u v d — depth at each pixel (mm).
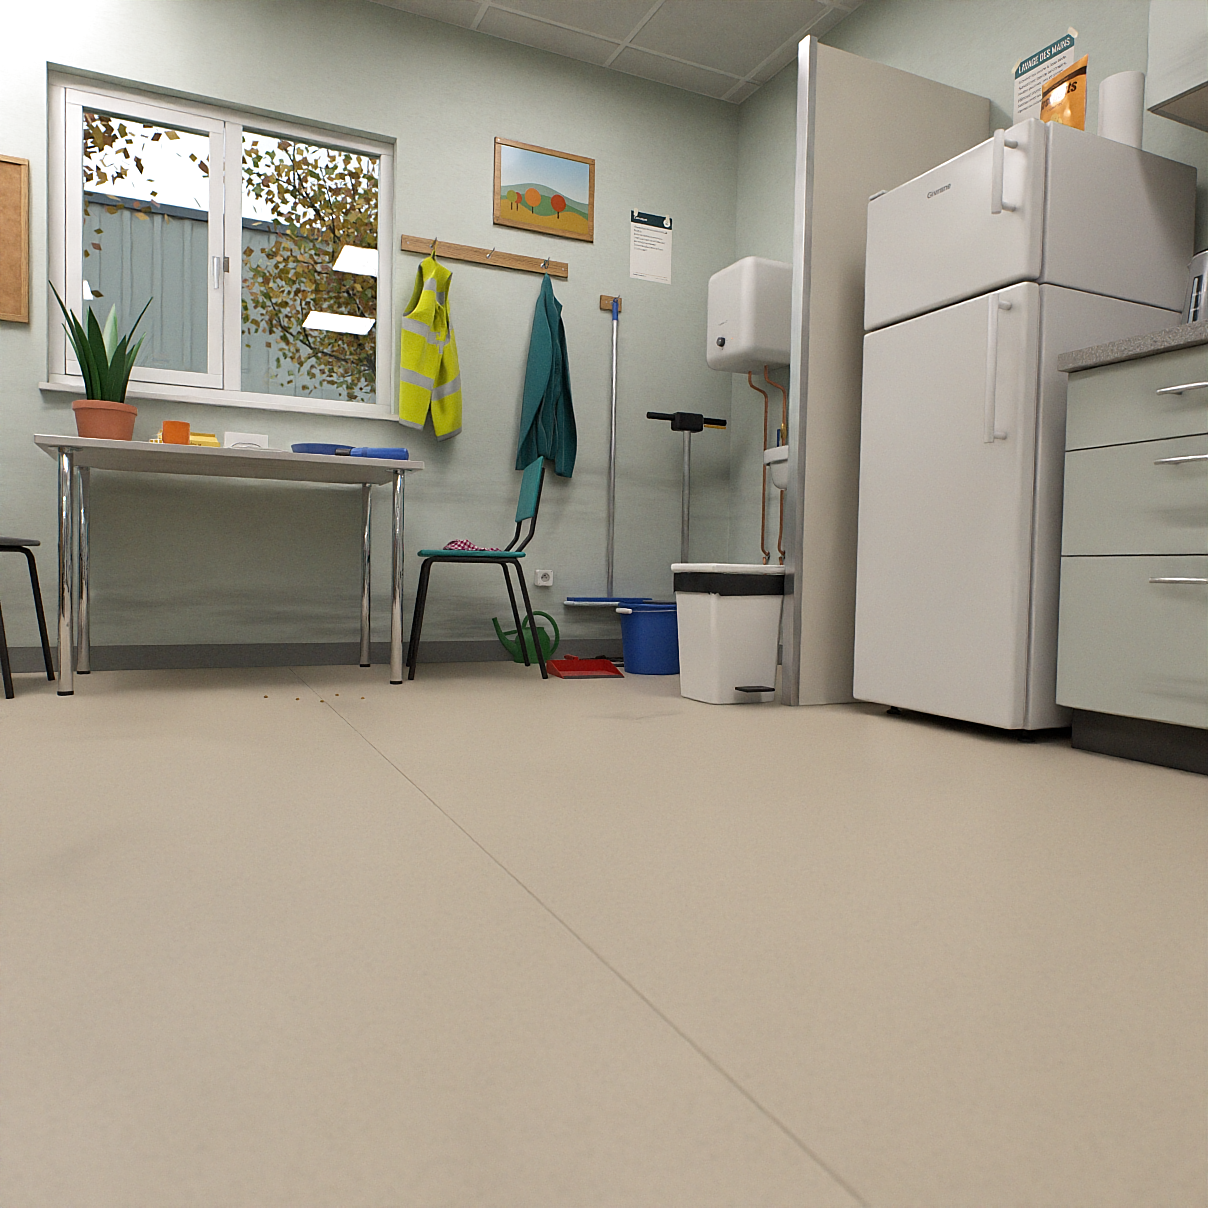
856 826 1415
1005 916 1048
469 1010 799
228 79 3355
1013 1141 627
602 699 2776
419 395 3548
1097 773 1844
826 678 2766
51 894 1057
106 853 1210
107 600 3257
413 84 3640
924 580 2357
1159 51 2112
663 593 4214
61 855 1198
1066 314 2138
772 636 2767
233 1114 640
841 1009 814
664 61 3924
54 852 1210
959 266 2255
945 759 1956
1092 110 2623
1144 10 2483
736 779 1724
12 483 3121
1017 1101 676
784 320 3765
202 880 1114
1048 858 1271
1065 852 1301
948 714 2283
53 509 3175
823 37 3720
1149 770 1884
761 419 4106
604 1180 579
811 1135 630
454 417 3647
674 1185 575
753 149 4170
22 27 3081
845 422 2758
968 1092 686
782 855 1260
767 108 4072
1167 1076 714
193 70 3305
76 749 1878
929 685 2340
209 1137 614
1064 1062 732
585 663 3533
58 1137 611
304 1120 635
